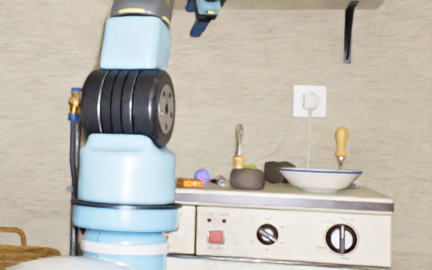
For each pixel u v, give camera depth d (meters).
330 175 2.018
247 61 2.627
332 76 2.585
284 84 2.607
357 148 2.567
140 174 1.583
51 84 2.725
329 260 1.957
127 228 1.571
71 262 1.437
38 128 2.728
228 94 2.633
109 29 1.674
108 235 1.601
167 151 1.638
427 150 2.536
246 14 2.631
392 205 1.931
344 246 1.924
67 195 2.707
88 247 1.618
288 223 1.974
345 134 2.196
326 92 2.577
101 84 1.628
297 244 1.969
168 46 1.702
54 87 2.723
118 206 1.570
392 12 2.563
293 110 2.591
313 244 1.964
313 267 1.968
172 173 1.629
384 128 2.557
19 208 2.731
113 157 1.588
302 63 2.600
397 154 2.549
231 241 1.994
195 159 2.644
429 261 2.527
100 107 1.620
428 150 2.535
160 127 1.614
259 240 1.977
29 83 2.737
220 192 1.995
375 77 2.565
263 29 2.622
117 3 1.694
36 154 2.727
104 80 1.635
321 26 2.594
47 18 2.734
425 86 2.542
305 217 1.968
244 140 2.621
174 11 2.668
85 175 1.622
